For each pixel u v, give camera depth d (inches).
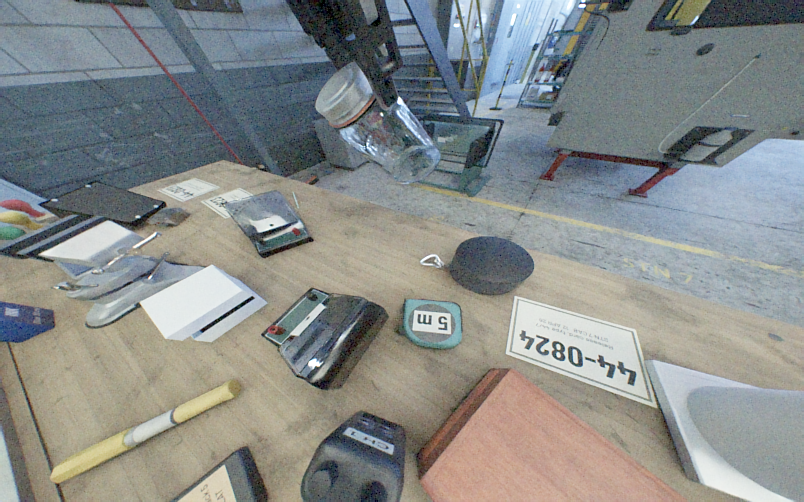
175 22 31.79
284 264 14.80
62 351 10.84
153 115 57.85
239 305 11.98
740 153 56.41
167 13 30.86
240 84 69.01
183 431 8.36
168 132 61.68
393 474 4.69
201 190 23.32
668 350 9.95
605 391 8.87
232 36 62.14
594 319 11.11
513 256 11.92
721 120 53.62
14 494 7.05
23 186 48.05
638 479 5.70
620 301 11.88
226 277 11.17
